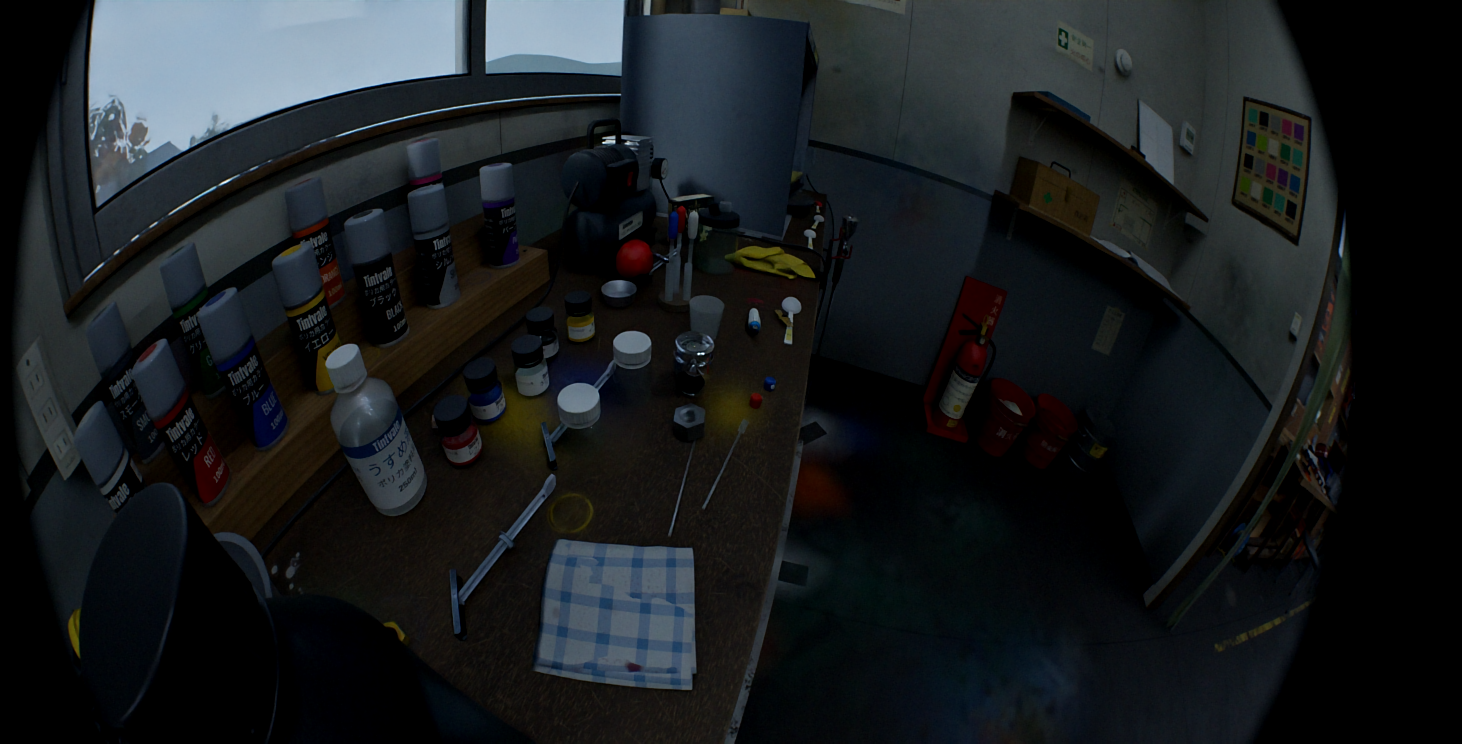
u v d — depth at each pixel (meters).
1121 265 0.961
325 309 0.290
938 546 1.058
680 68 0.788
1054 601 0.797
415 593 0.225
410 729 0.052
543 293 0.612
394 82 0.418
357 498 0.276
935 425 1.524
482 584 0.245
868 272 1.525
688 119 0.840
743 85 0.761
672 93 0.822
